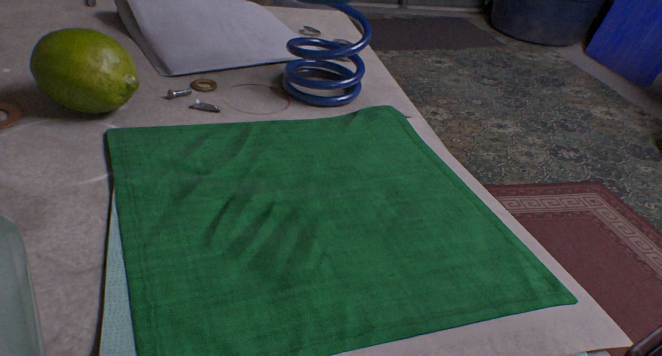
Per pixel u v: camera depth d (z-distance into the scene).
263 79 0.486
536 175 1.982
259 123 0.413
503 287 0.292
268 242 0.299
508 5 3.168
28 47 0.471
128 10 0.540
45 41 0.369
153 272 0.273
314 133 0.402
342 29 0.621
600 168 2.082
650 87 2.842
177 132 0.385
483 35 3.205
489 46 3.065
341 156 0.380
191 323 0.250
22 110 0.389
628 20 2.920
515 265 0.309
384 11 3.395
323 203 0.332
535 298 0.289
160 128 0.388
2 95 0.402
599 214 1.817
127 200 0.316
